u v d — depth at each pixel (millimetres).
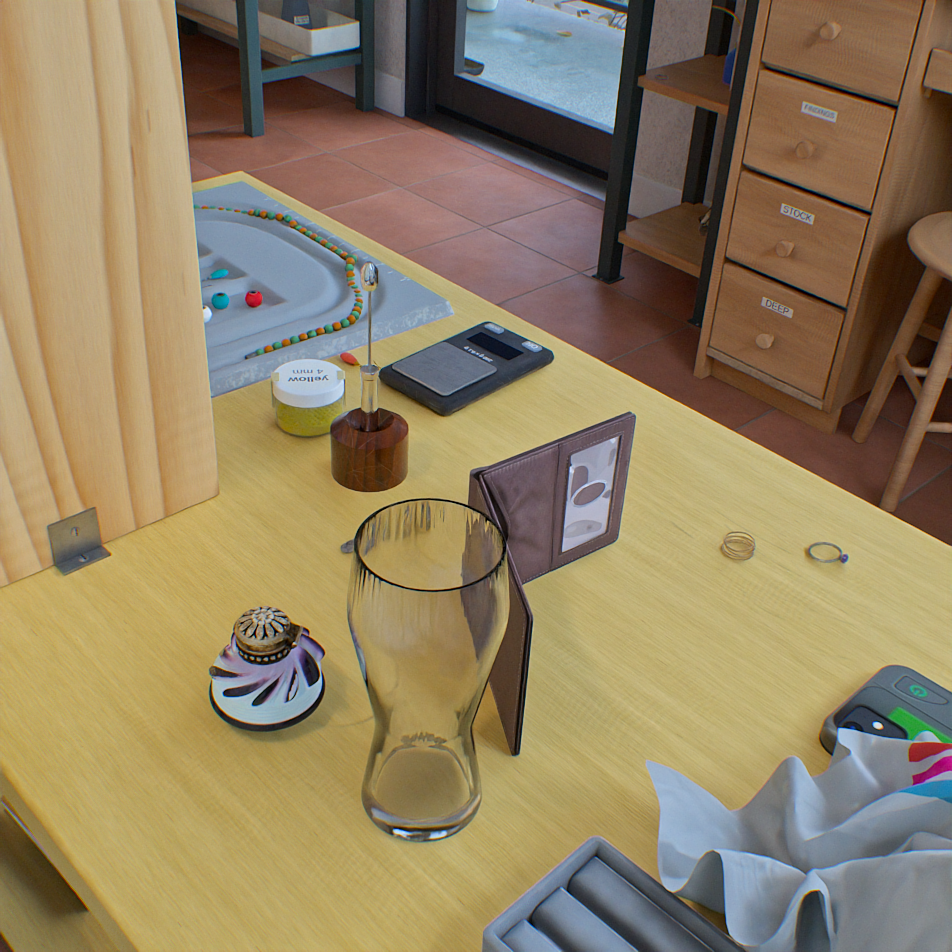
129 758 593
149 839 554
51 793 572
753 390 2414
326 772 591
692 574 734
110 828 558
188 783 582
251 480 791
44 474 676
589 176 3377
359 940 516
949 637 697
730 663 670
